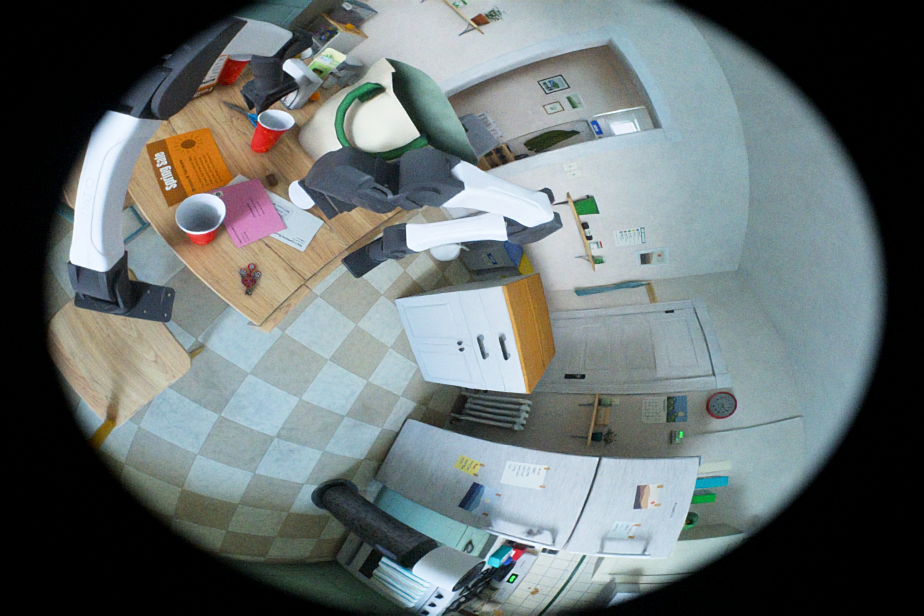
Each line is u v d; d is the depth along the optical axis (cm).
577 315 222.3
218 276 27.4
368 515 56.5
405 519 71.3
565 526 43.5
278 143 34.6
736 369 93.8
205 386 54.2
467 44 76.1
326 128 34.9
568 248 215.2
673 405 107.1
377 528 48.1
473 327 124.7
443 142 52.8
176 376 28.5
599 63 121.8
